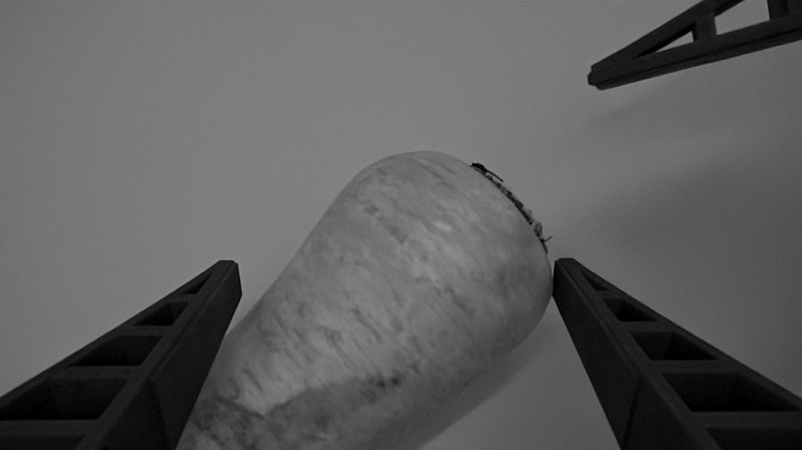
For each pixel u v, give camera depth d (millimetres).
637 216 188
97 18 203
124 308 174
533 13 209
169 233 182
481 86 200
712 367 96
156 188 186
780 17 97
